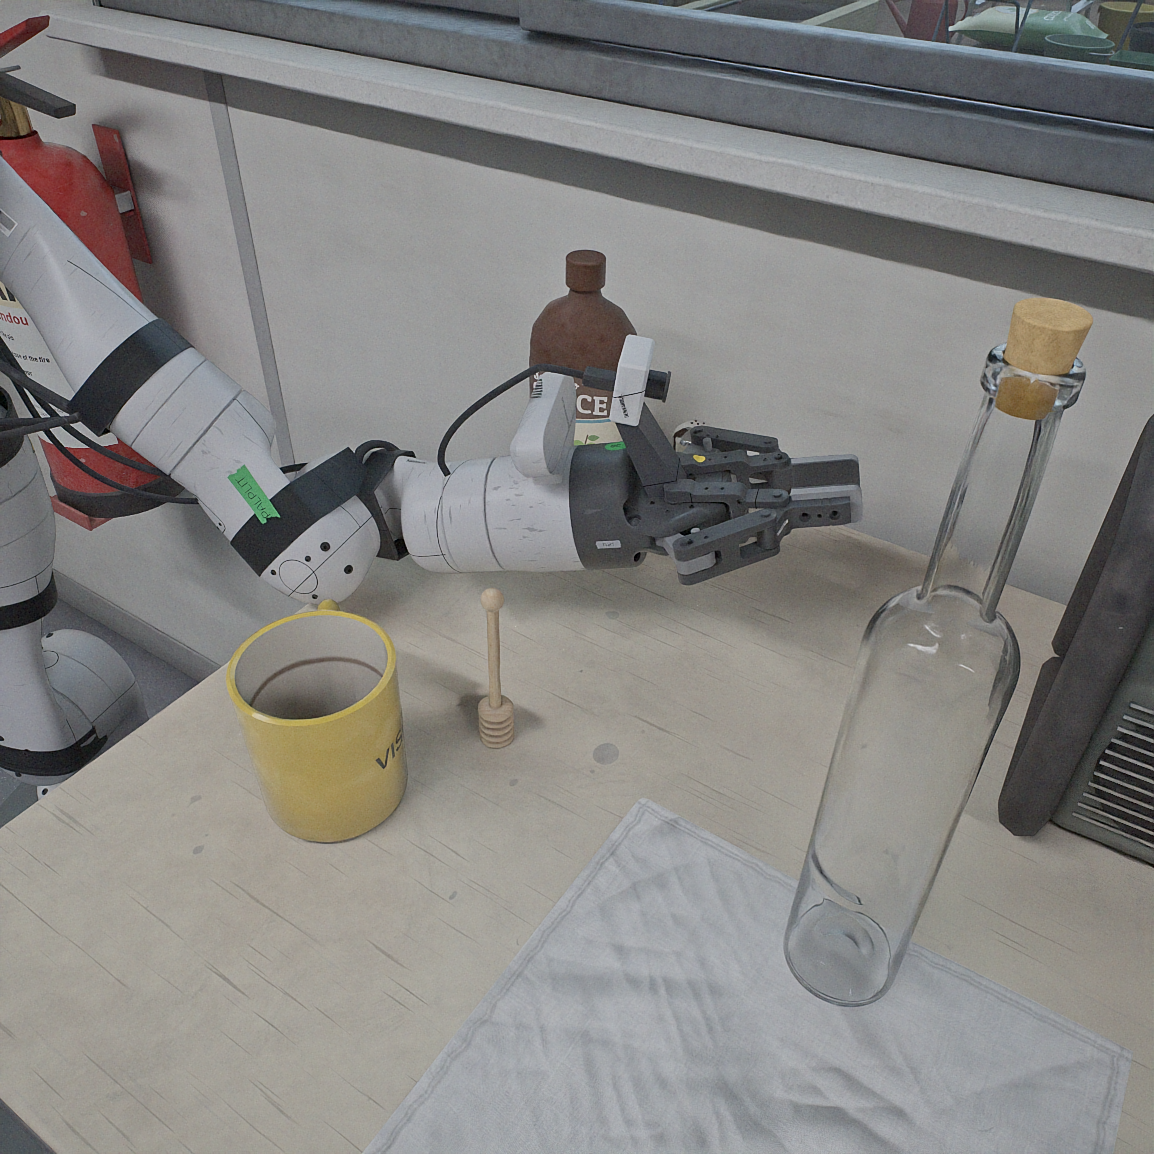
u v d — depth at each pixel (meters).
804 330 0.710
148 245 1.096
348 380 1.024
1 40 0.868
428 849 0.521
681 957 0.475
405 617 0.664
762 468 0.575
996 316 0.631
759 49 0.647
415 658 0.634
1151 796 0.476
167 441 0.574
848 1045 0.444
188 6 0.883
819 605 0.682
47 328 0.569
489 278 0.848
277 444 1.154
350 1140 0.410
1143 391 0.605
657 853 0.521
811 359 0.719
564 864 0.516
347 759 0.484
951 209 0.564
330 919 0.489
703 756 0.575
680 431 0.697
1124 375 0.607
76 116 1.048
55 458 1.105
